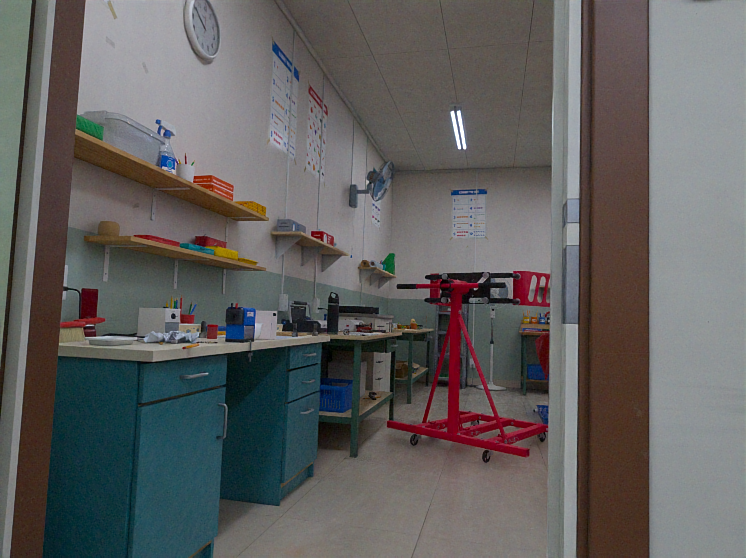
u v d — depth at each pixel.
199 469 1.697
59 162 0.922
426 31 3.903
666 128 0.587
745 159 0.567
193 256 2.359
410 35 3.966
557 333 0.641
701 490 0.552
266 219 3.003
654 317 0.575
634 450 0.559
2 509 0.807
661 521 0.559
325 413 3.394
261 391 2.445
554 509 0.626
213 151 2.810
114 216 2.091
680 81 0.588
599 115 0.594
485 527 2.227
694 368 0.563
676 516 0.556
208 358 1.737
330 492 2.596
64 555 1.421
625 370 0.567
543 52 4.143
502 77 4.592
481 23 3.772
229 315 1.905
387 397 4.215
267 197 3.482
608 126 0.590
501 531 2.191
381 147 6.600
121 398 1.418
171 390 1.541
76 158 1.897
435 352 6.887
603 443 0.567
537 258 7.095
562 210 0.649
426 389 6.547
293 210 3.933
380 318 4.878
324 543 2.012
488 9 3.599
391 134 6.119
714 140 0.575
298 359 2.539
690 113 0.583
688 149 0.581
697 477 0.554
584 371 0.587
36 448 0.887
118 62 2.096
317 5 3.627
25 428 0.865
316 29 3.932
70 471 1.437
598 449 0.567
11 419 0.816
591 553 0.561
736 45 0.578
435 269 7.402
